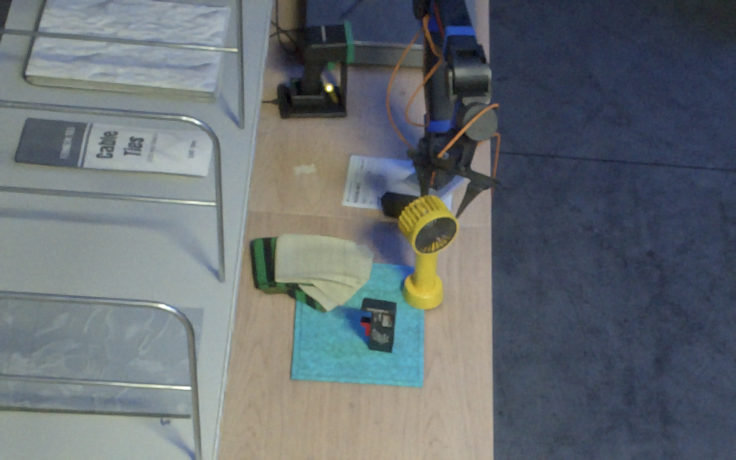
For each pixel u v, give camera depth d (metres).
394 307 2.896
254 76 2.337
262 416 2.856
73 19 2.333
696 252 4.549
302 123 3.329
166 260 2.098
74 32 2.316
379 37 3.409
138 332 2.006
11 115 2.225
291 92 3.317
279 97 3.368
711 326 4.382
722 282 4.489
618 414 4.152
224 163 2.220
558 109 4.846
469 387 2.956
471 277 3.125
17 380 1.785
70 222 2.118
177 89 2.278
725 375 4.280
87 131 2.208
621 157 4.751
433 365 2.977
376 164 3.281
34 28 2.340
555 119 4.816
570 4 5.163
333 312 3.020
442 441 2.873
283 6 3.550
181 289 2.071
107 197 1.970
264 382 2.903
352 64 3.461
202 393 1.973
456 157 2.827
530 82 4.905
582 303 4.373
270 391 2.892
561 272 4.434
